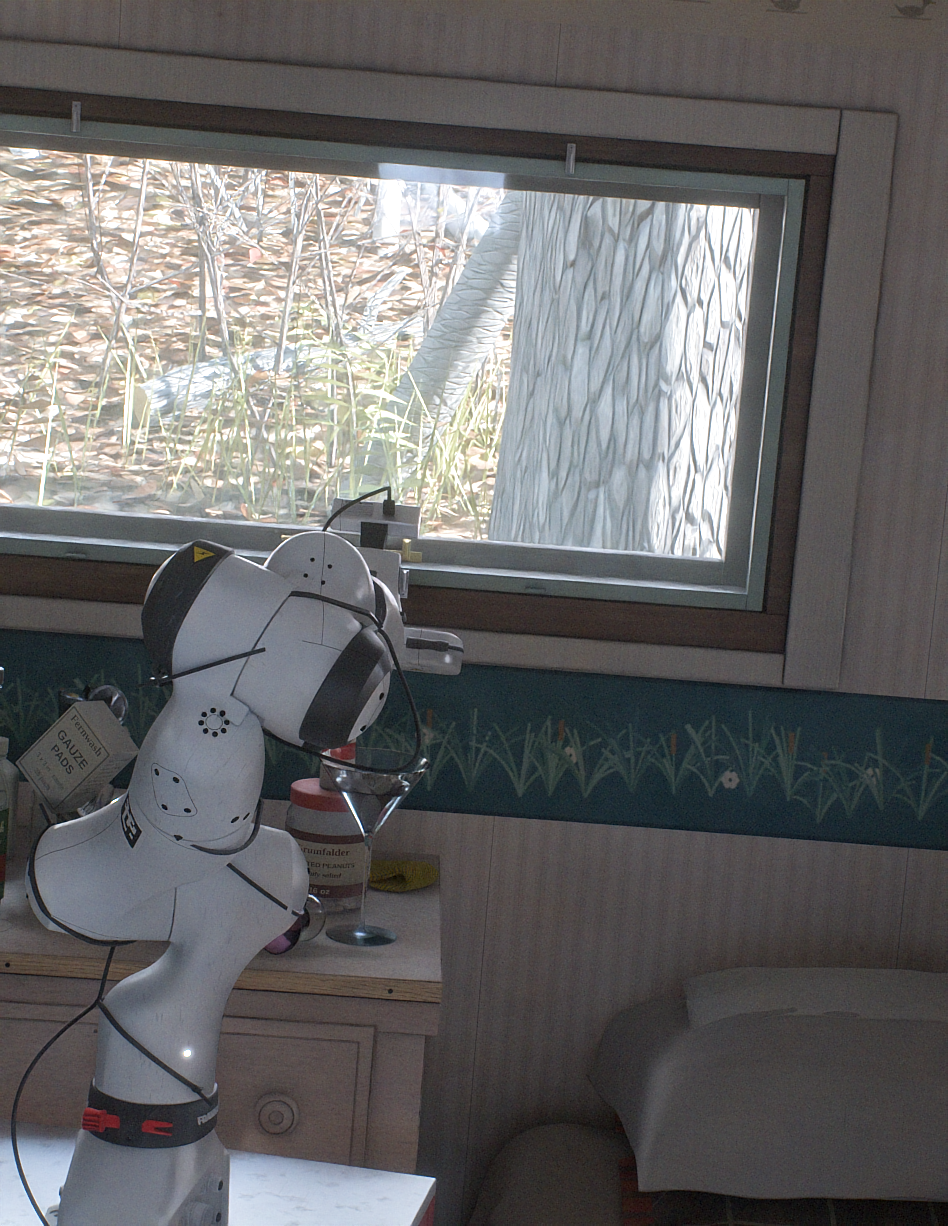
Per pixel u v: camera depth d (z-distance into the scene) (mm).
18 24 3410
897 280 3479
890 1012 3339
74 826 2580
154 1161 2593
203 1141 2639
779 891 3606
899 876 3605
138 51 3404
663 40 3426
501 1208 3294
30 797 3568
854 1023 3298
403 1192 2828
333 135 3430
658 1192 3321
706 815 3588
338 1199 2797
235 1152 2898
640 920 3609
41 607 3512
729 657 3538
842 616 3532
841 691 3564
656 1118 3153
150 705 3551
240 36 3417
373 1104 3056
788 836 3594
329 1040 3026
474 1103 3646
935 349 3494
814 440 3494
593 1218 3274
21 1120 3035
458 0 3414
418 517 2920
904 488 3522
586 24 3421
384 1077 3051
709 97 3438
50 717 3552
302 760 3567
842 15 3425
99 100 3418
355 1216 2758
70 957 3012
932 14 3427
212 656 2365
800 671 3542
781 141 3433
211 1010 2618
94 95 3417
